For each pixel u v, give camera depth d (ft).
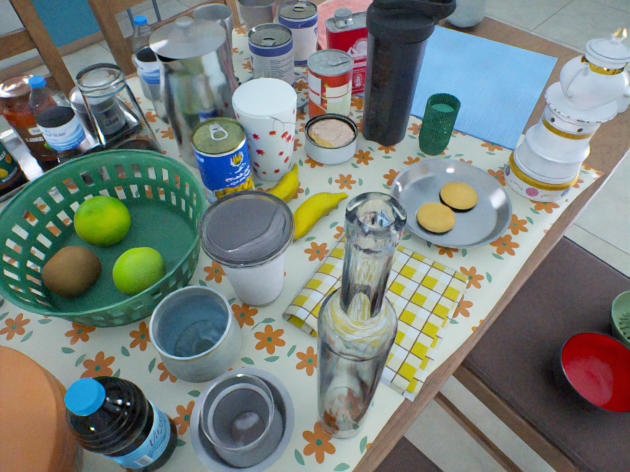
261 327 1.708
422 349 1.622
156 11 7.536
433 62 2.852
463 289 1.797
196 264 1.833
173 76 1.858
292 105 1.877
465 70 2.793
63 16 7.022
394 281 1.813
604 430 2.390
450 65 2.829
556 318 2.819
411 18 1.829
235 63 2.876
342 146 2.171
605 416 2.316
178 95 1.912
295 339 1.676
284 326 1.710
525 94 2.630
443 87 2.678
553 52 2.948
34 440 1.169
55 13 6.916
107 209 1.810
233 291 1.809
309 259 1.907
